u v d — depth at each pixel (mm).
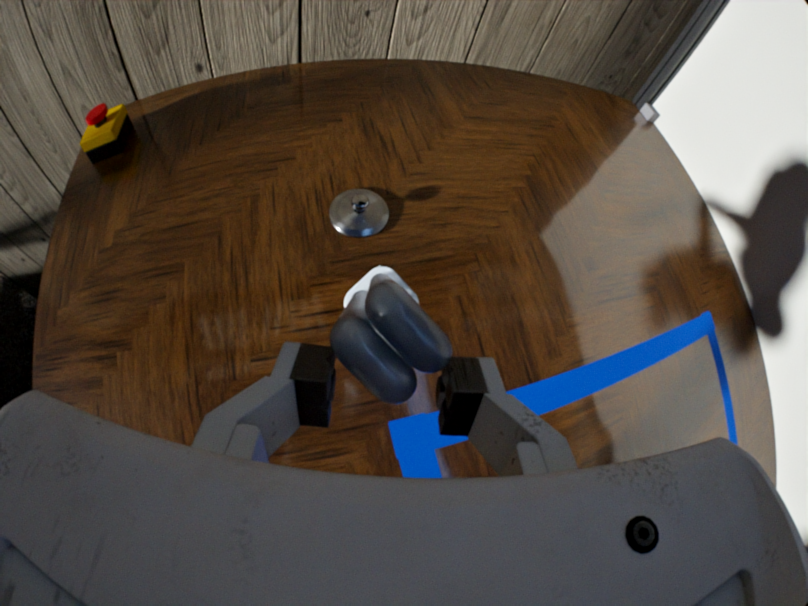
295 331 332
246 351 317
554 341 375
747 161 428
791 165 307
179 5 352
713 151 517
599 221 461
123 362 284
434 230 400
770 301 438
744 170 444
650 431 355
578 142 529
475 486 52
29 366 917
